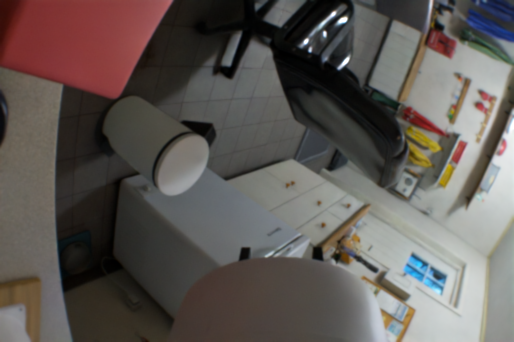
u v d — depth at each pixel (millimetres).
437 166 3879
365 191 4072
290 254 1591
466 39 3200
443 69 3581
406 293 2477
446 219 3916
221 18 1655
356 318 95
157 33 1405
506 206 3377
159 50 1471
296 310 94
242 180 2488
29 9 94
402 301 2445
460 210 3785
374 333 93
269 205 2317
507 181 3329
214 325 93
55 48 114
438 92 3690
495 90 3220
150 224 1573
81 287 1681
